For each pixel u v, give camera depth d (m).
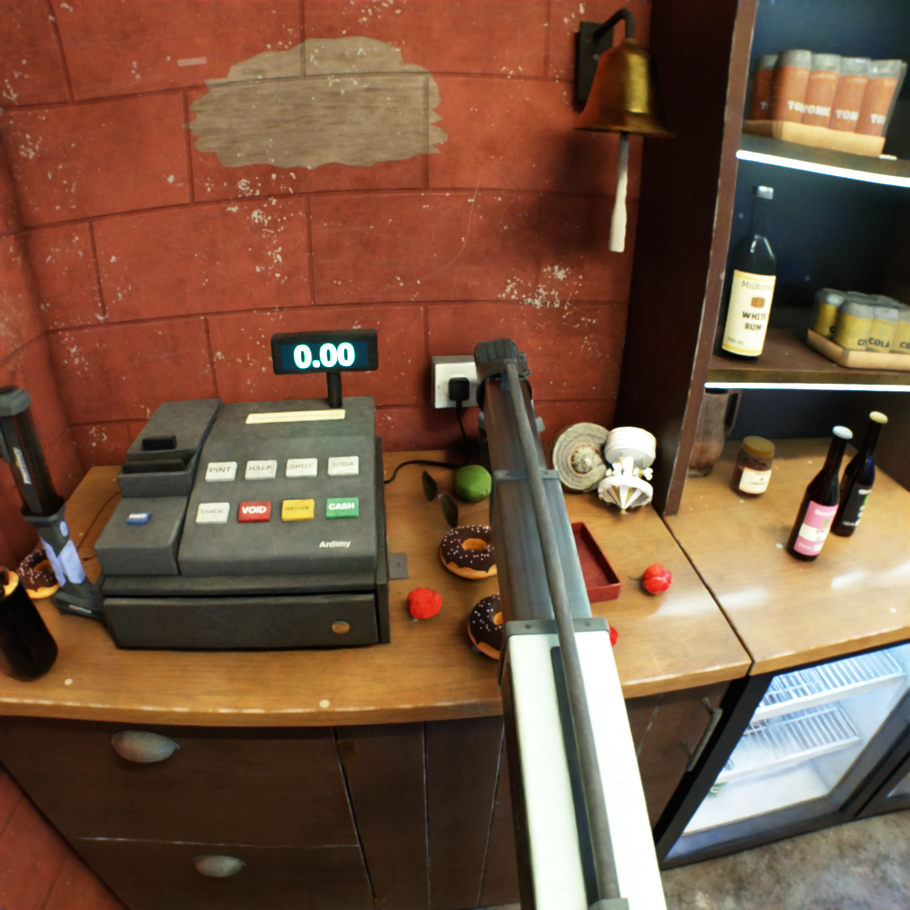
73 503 1.022
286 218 0.963
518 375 0.870
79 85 0.795
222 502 0.753
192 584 0.690
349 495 0.770
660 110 0.733
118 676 0.678
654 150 0.910
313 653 0.739
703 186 0.774
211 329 1.044
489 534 0.900
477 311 1.085
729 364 0.911
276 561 0.702
